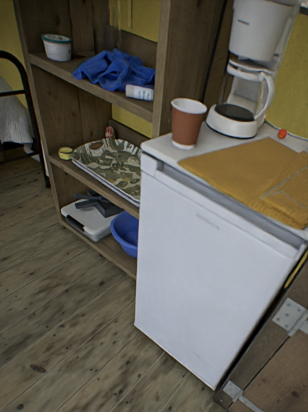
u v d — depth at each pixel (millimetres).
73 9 1033
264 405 877
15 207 1627
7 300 1217
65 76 938
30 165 1942
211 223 647
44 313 1207
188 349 1038
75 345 1136
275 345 697
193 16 695
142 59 1138
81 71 874
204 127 785
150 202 737
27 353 1080
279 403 821
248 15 600
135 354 1155
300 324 595
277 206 536
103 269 1431
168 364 1151
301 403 757
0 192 1692
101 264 1452
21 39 968
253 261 631
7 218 1555
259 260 619
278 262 592
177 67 744
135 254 1396
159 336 1129
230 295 739
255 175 627
